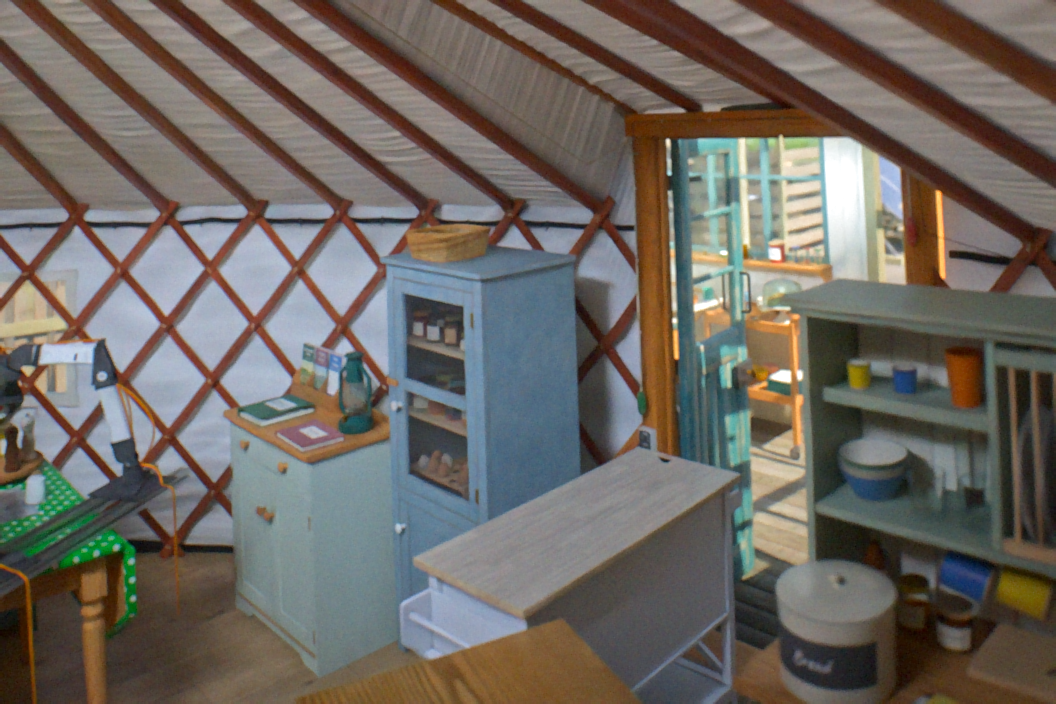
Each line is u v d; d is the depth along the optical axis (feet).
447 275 9.611
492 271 9.301
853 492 5.901
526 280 9.684
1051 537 5.005
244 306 12.454
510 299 9.484
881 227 16.225
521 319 9.565
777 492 13.968
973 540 5.098
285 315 12.542
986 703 4.724
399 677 5.576
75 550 7.414
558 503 8.129
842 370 6.216
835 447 6.042
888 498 5.713
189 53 8.803
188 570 11.598
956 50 4.594
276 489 10.049
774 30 5.331
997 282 7.712
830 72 5.644
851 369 5.997
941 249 8.516
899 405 5.589
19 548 7.238
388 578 10.052
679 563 7.921
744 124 9.815
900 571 6.031
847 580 5.225
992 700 4.746
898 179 37.606
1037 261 7.443
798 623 4.937
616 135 11.067
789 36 5.317
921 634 5.483
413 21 8.252
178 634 10.000
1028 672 4.892
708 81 9.658
